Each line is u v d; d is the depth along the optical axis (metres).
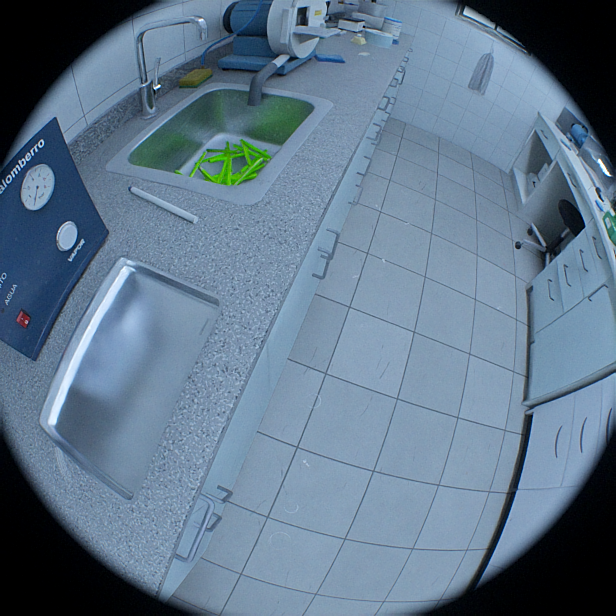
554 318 1.182
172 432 0.302
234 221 0.441
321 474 1.070
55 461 0.246
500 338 1.419
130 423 0.296
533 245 1.659
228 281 0.395
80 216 0.322
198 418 0.314
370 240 1.605
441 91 1.882
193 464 0.288
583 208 1.026
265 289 0.395
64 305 0.350
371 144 1.375
